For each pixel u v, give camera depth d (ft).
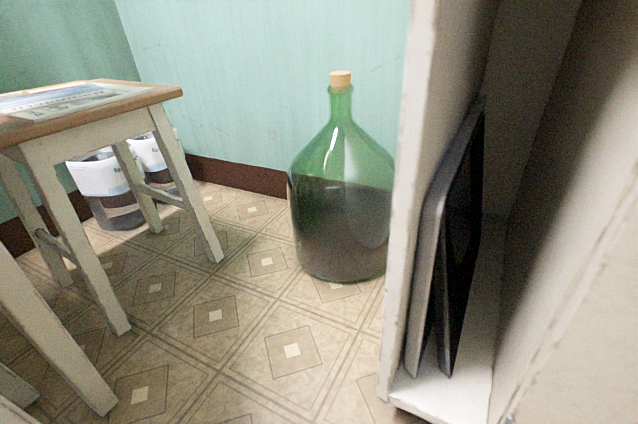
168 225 3.436
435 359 1.630
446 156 1.307
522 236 1.747
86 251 1.974
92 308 2.524
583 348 0.823
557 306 0.883
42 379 2.050
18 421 1.094
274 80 2.976
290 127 3.162
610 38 1.045
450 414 1.415
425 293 1.211
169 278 2.748
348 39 2.486
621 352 0.781
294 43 2.704
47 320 1.452
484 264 2.163
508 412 1.134
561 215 1.080
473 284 2.024
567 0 1.809
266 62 2.919
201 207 2.591
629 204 0.638
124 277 2.799
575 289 0.805
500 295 1.938
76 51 3.196
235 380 1.956
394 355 1.361
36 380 2.047
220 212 3.581
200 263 2.883
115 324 2.227
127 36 3.563
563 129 1.406
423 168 0.937
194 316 2.386
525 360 1.060
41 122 1.582
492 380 1.538
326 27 2.517
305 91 2.885
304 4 2.505
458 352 1.653
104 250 3.147
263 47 2.857
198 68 3.324
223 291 2.577
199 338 2.224
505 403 1.176
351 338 2.142
